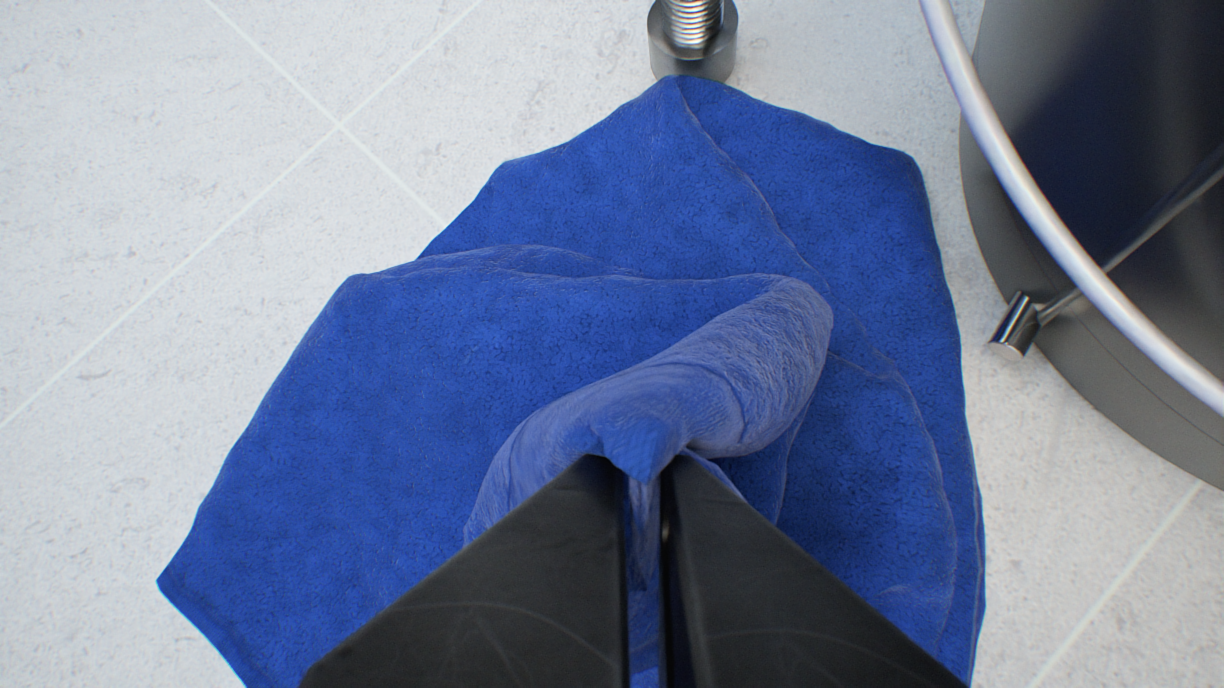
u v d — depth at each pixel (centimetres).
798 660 7.0
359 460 23.2
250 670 23.1
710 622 7.4
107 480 25.6
